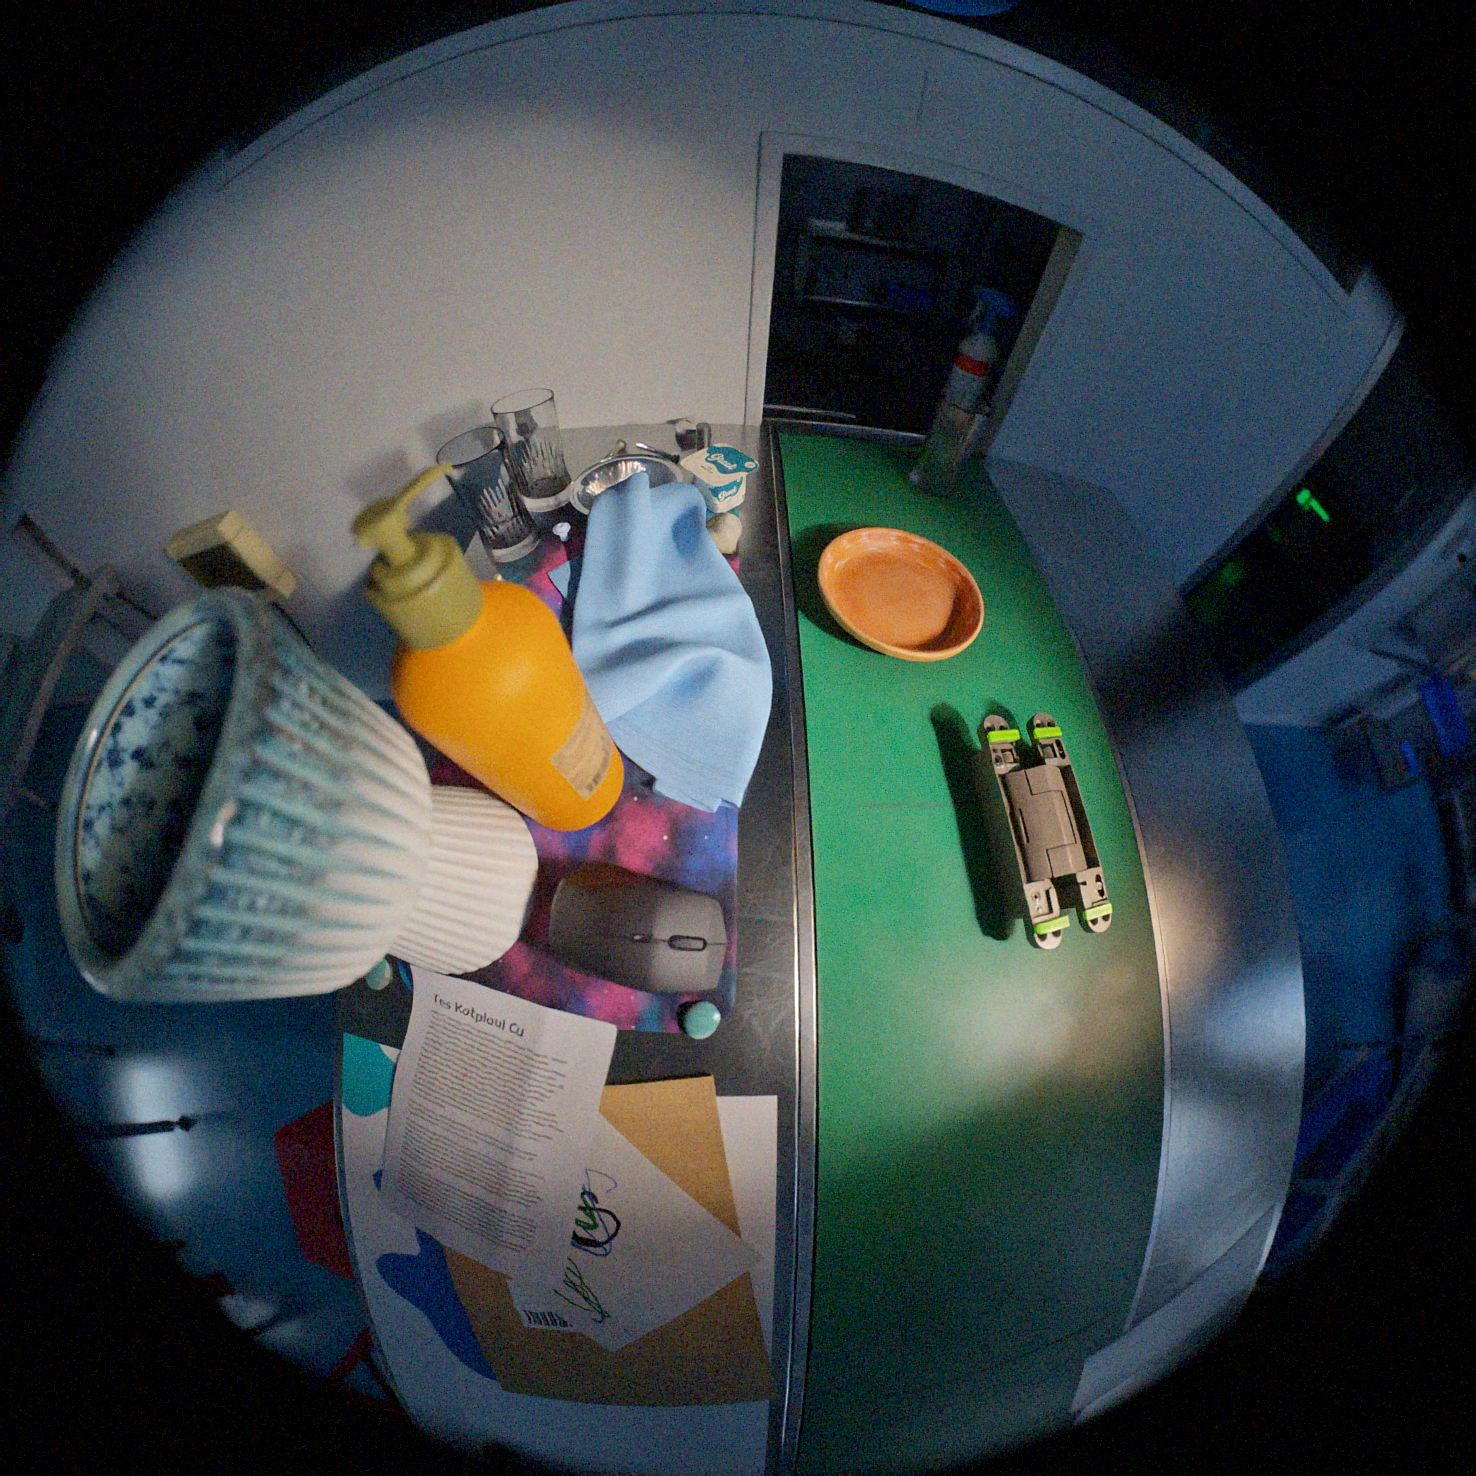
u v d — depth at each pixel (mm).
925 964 261
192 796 122
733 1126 214
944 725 340
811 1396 103
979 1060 231
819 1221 183
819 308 3062
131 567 538
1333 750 1254
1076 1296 125
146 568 562
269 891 80
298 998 776
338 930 108
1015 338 3232
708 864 287
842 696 348
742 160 241
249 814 73
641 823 297
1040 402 457
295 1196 284
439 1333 106
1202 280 225
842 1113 218
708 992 251
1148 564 471
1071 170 182
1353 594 615
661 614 353
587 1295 145
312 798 96
